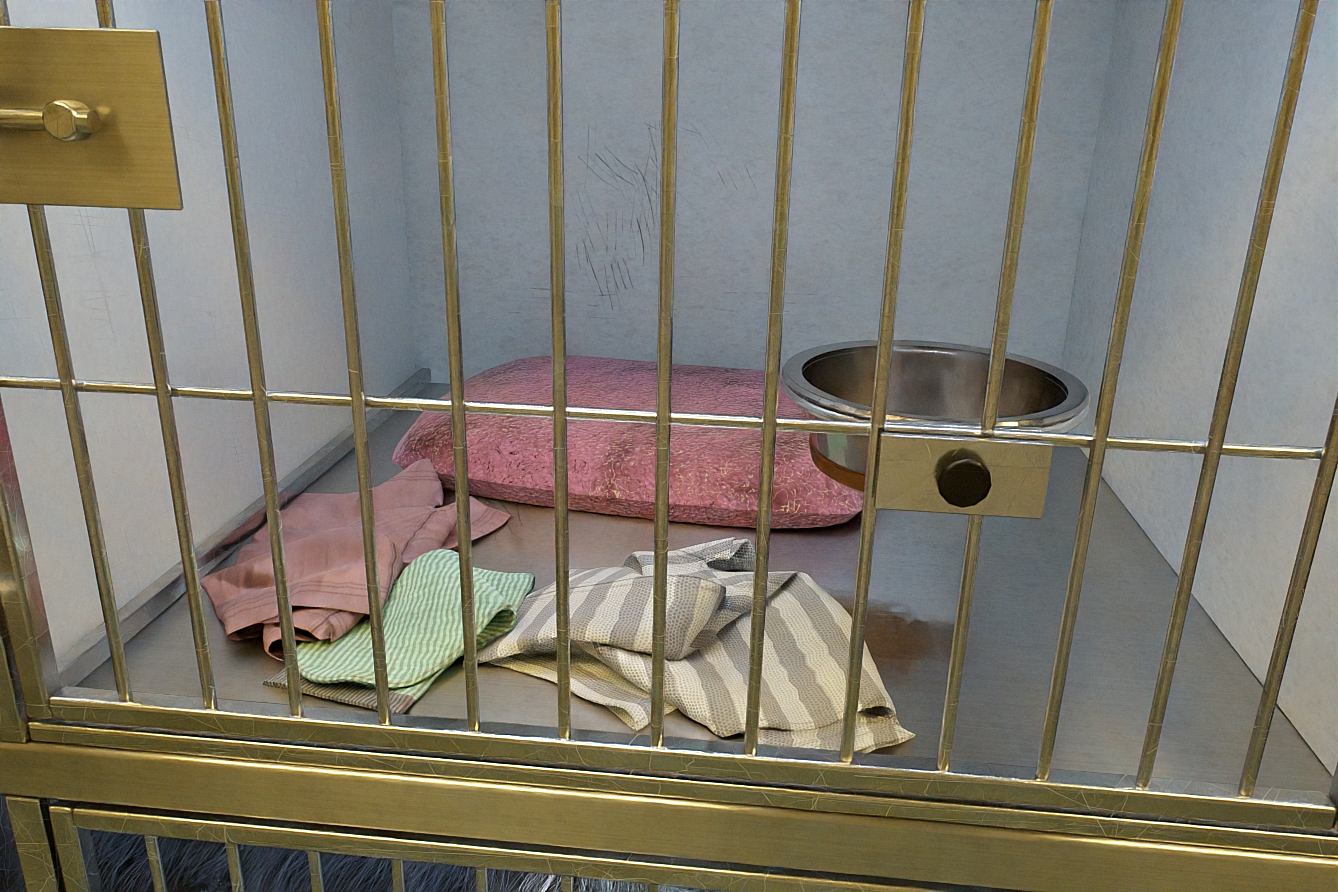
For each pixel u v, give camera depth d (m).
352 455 0.948
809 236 1.074
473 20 1.038
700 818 0.510
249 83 0.770
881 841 0.503
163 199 0.430
